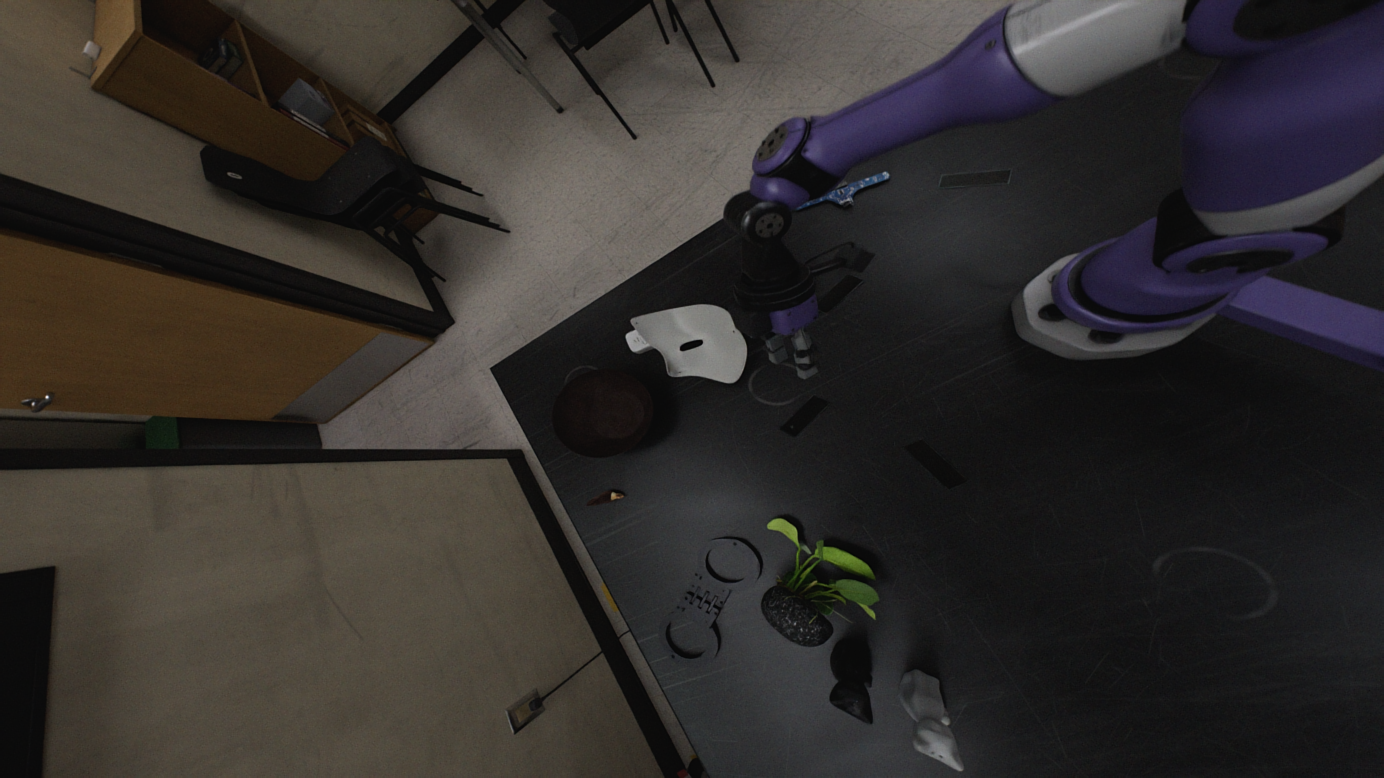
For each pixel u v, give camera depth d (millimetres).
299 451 1147
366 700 889
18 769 564
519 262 2168
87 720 634
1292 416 399
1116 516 432
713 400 632
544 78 2425
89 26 1782
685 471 625
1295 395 401
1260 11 144
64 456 806
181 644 755
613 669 1414
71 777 593
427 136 2784
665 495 629
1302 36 150
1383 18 149
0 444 1755
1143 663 402
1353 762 344
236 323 1667
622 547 638
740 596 557
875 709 474
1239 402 415
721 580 565
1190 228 283
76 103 1442
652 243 1859
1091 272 384
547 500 1779
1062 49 174
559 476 711
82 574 729
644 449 660
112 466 852
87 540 760
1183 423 427
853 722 480
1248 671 376
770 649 529
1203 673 386
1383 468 371
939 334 532
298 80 2349
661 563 609
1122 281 354
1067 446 459
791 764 494
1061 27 170
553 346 780
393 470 1337
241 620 835
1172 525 415
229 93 1687
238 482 999
